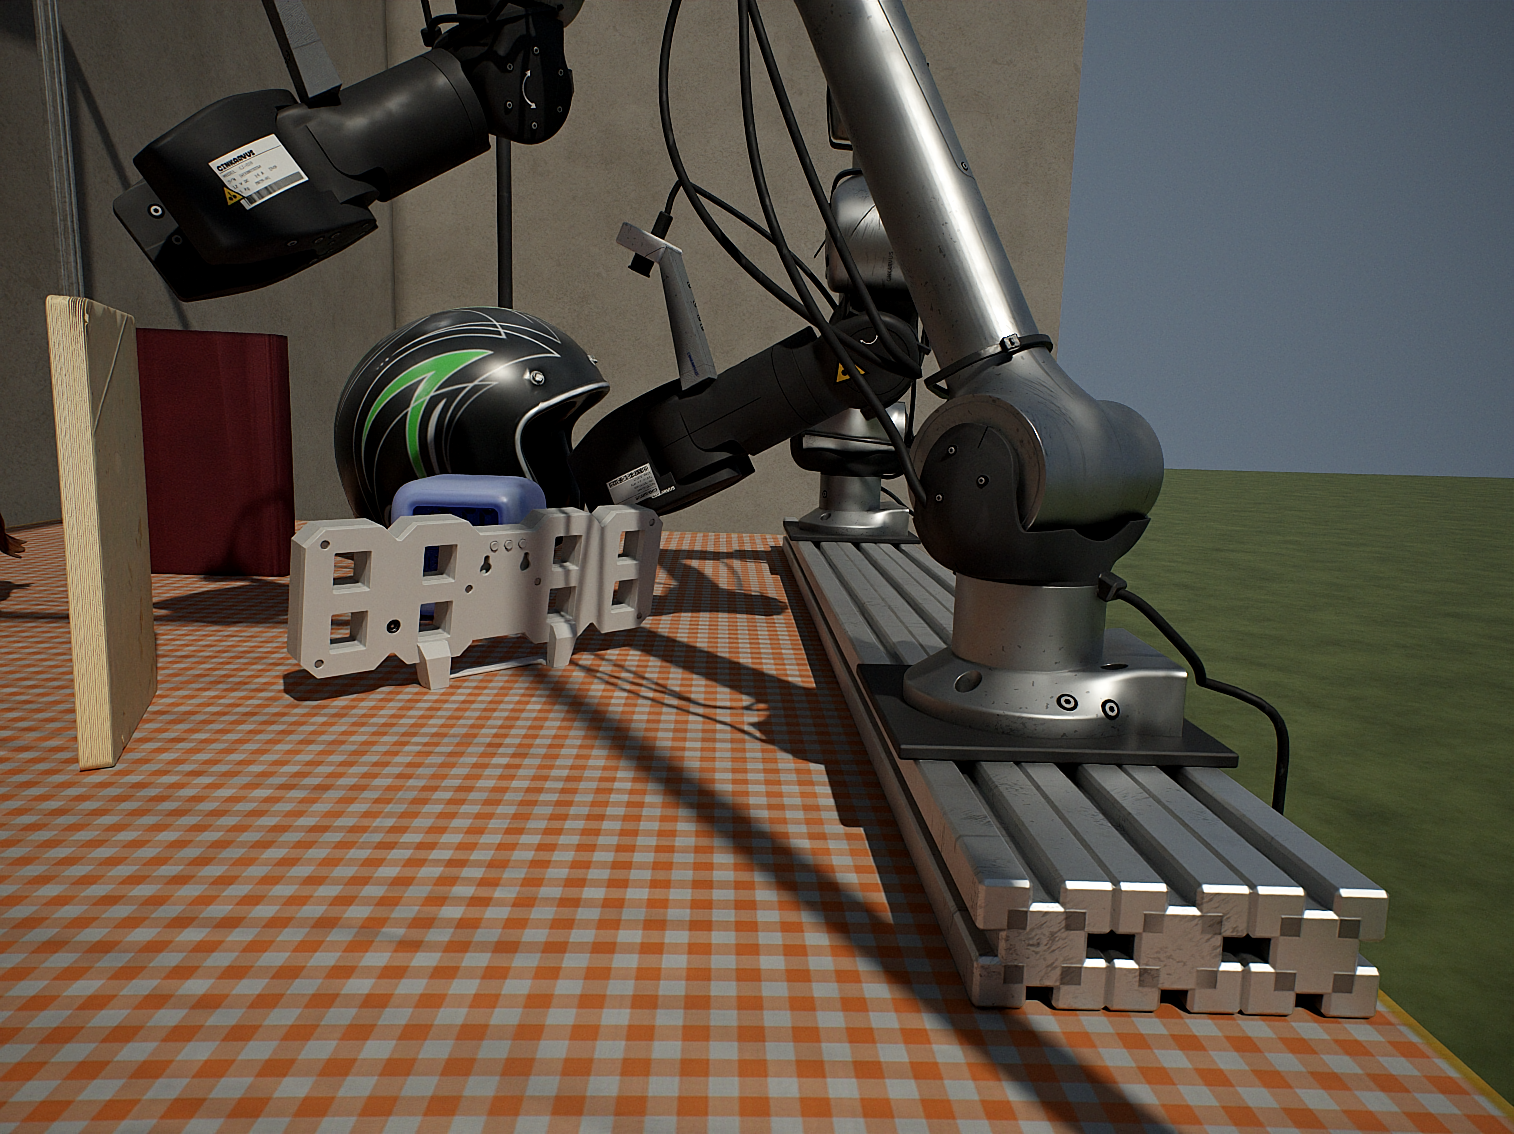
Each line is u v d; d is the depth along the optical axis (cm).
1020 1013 31.8
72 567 47.5
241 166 58.7
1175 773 42.4
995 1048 30.0
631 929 35.9
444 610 65.0
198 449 98.6
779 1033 30.3
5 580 94.7
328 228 61.9
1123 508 46.5
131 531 55.6
